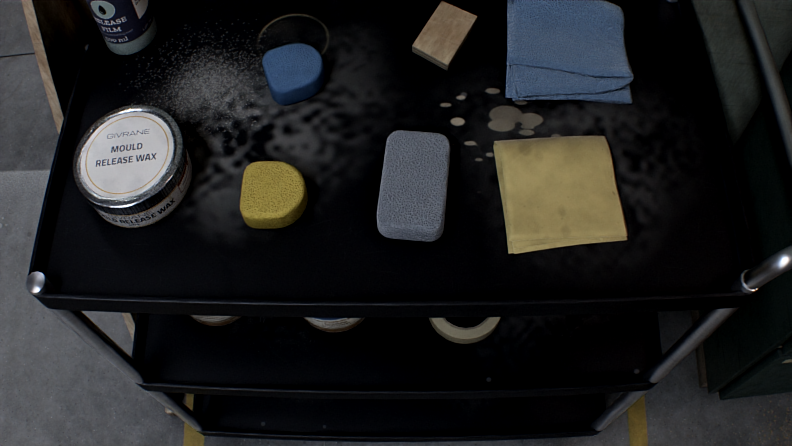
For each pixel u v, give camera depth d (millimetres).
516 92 854
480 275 761
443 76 877
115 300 734
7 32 2078
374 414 1389
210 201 808
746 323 1284
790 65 1093
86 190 756
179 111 865
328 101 864
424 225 752
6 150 1871
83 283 766
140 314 1098
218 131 850
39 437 1511
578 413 1375
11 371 1583
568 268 762
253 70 889
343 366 1078
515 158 800
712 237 773
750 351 1259
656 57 887
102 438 1514
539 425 1368
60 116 1006
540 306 730
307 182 816
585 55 861
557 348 1080
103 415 1539
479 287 755
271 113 859
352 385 1064
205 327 1109
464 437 1342
